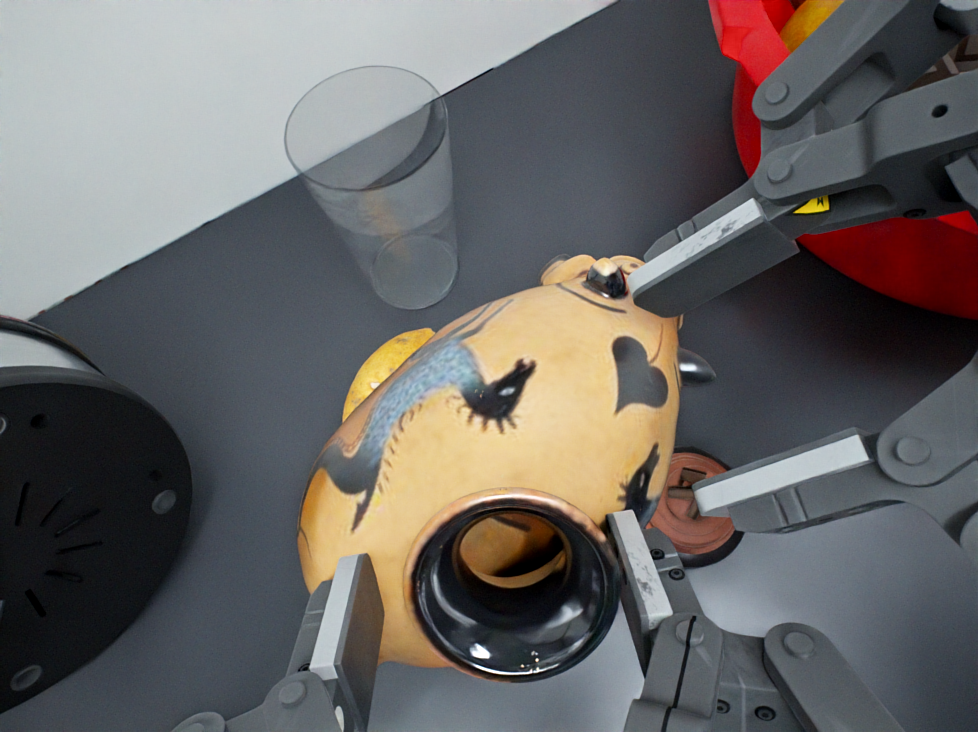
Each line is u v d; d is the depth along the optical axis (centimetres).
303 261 47.6
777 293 43.4
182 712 35.8
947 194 13.6
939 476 11.0
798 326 42.2
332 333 44.9
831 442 12.4
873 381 40.3
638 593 13.6
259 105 44.7
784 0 49.5
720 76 51.7
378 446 17.5
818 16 36.1
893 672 33.8
